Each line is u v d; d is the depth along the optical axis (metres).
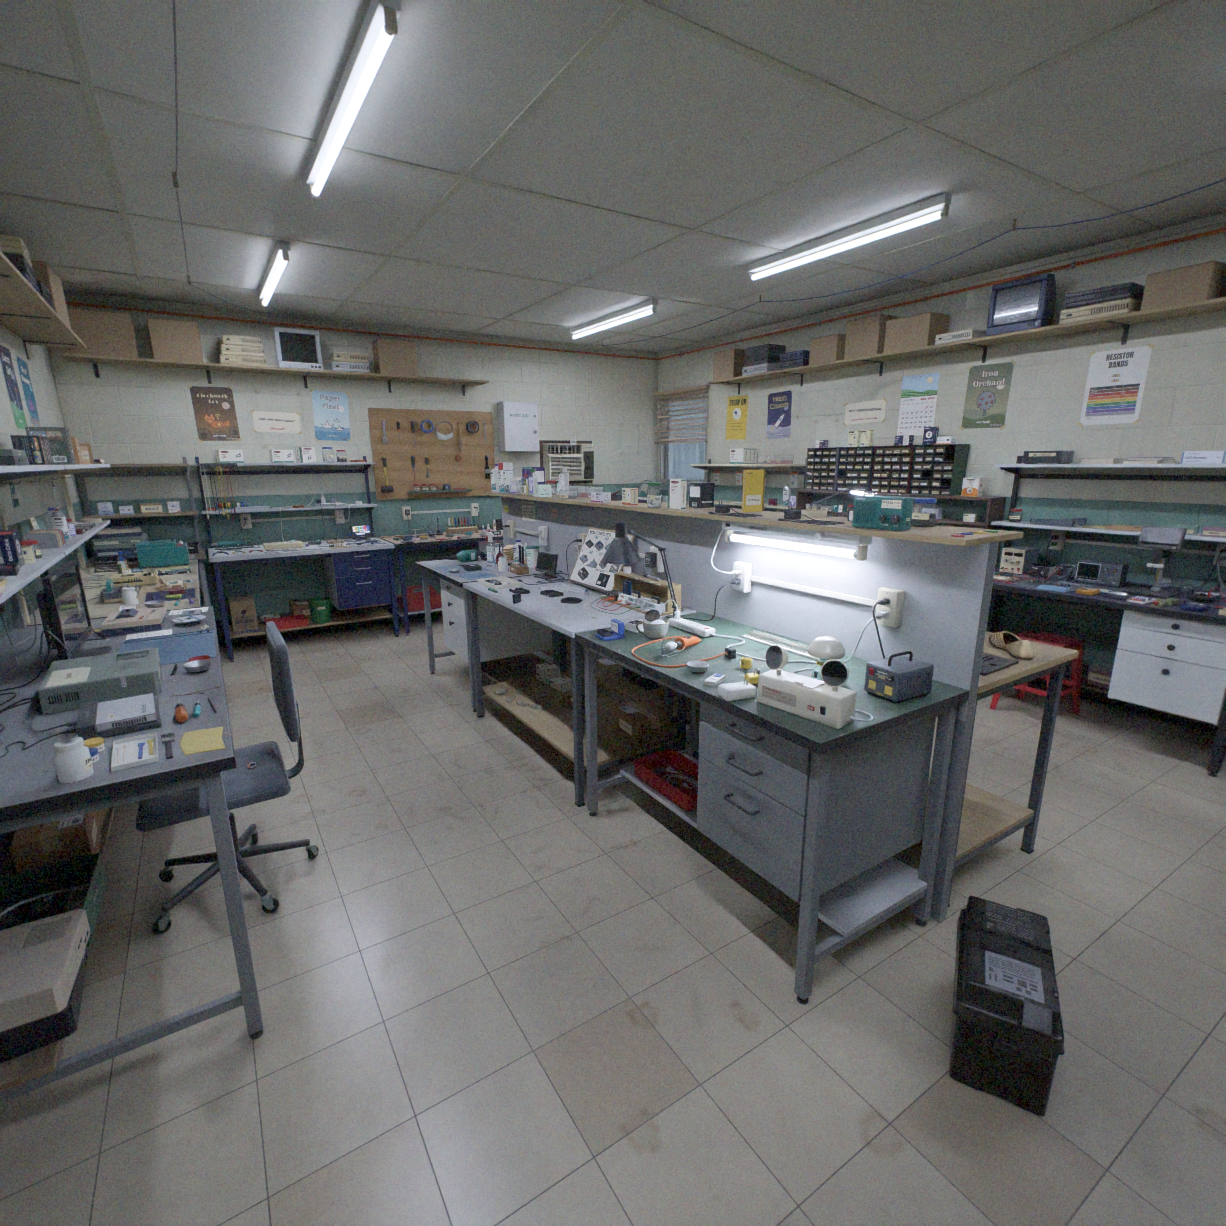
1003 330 3.825
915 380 4.583
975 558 1.794
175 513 4.773
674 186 2.738
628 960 1.913
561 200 2.858
